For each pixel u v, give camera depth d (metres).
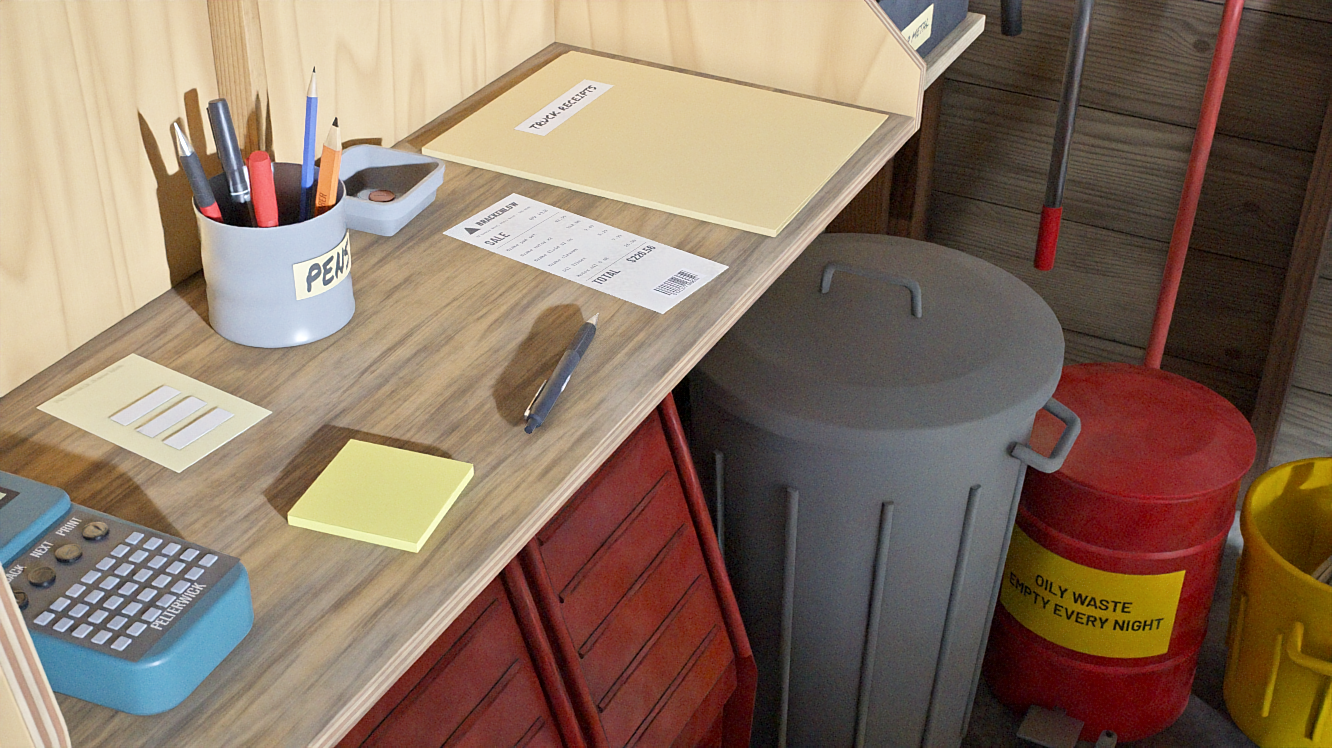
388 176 1.282
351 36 1.268
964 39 1.859
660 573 1.714
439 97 1.399
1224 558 2.563
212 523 0.940
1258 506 2.225
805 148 1.357
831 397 1.775
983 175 2.690
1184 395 2.169
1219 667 2.359
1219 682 2.334
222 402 1.040
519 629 1.495
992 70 2.601
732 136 1.373
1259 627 2.155
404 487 0.959
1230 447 2.085
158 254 1.137
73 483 0.968
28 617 0.819
